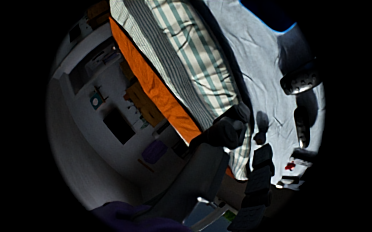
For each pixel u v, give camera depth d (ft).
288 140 0.591
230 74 0.650
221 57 0.572
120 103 6.818
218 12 0.457
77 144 3.785
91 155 4.737
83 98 5.207
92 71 19.350
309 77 0.176
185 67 0.654
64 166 1.445
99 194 2.587
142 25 0.814
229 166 1.726
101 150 5.954
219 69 0.599
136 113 7.090
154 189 6.547
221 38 0.621
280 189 1.813
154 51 1.076
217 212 3.123
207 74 0.615
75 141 3.715
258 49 0.463
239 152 1.089
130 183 6.716
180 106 1.538
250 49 0.512
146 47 1.163
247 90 0.767
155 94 2.257
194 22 0.442
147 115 6.376
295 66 0.291
